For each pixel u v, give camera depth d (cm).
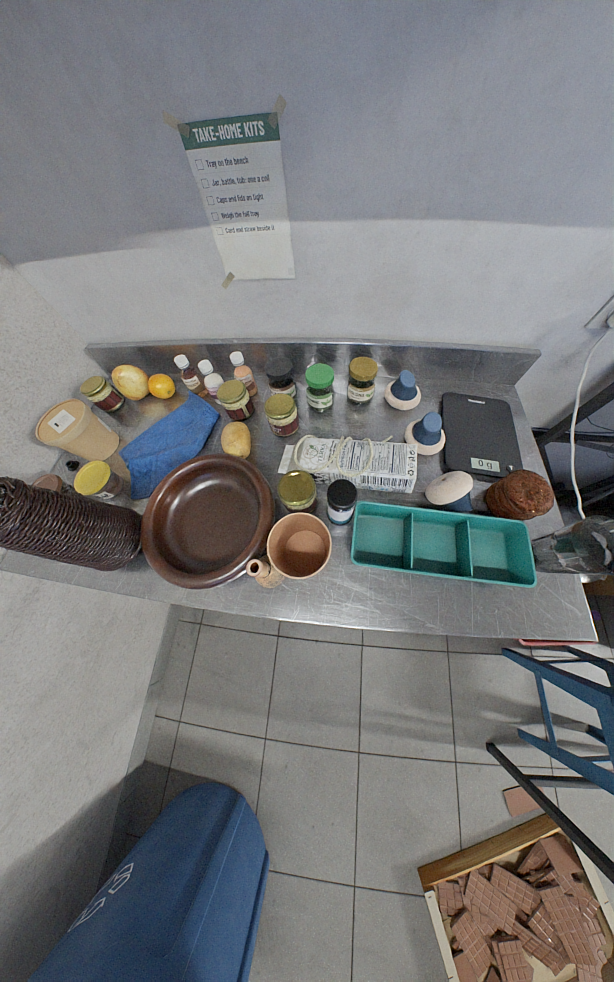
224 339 58.1
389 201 34.7
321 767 86.7
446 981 59.8
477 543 43.2
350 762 87.0
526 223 34.7
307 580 42.4
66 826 58.9
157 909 46.1
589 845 47.4
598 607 105.0
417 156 30.0
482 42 21.6
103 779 71.3
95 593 70.7
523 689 93.7
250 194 35.1
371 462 41.3
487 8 19.9
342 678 100.1
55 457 58.4
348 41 22.5
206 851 60.8
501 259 39.5
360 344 54.9
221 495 48.4
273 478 51.6
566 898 60.8
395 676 99.3
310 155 30.9
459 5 19.9
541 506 38.2
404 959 62.6
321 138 29.4
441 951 59.0
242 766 87.7
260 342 56.9
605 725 59.5
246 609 40.7
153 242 41.8
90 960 36.3
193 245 42.1
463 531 41.2
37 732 53.6
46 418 48.2
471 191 32.4
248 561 37.4
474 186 31.9
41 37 22.5
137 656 87.8
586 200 31.2
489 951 60.6
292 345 56.9
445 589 40.4
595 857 45.3
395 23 21.3
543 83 23.3
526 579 36.4
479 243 38.0
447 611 38.9
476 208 34.0
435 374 60.3
